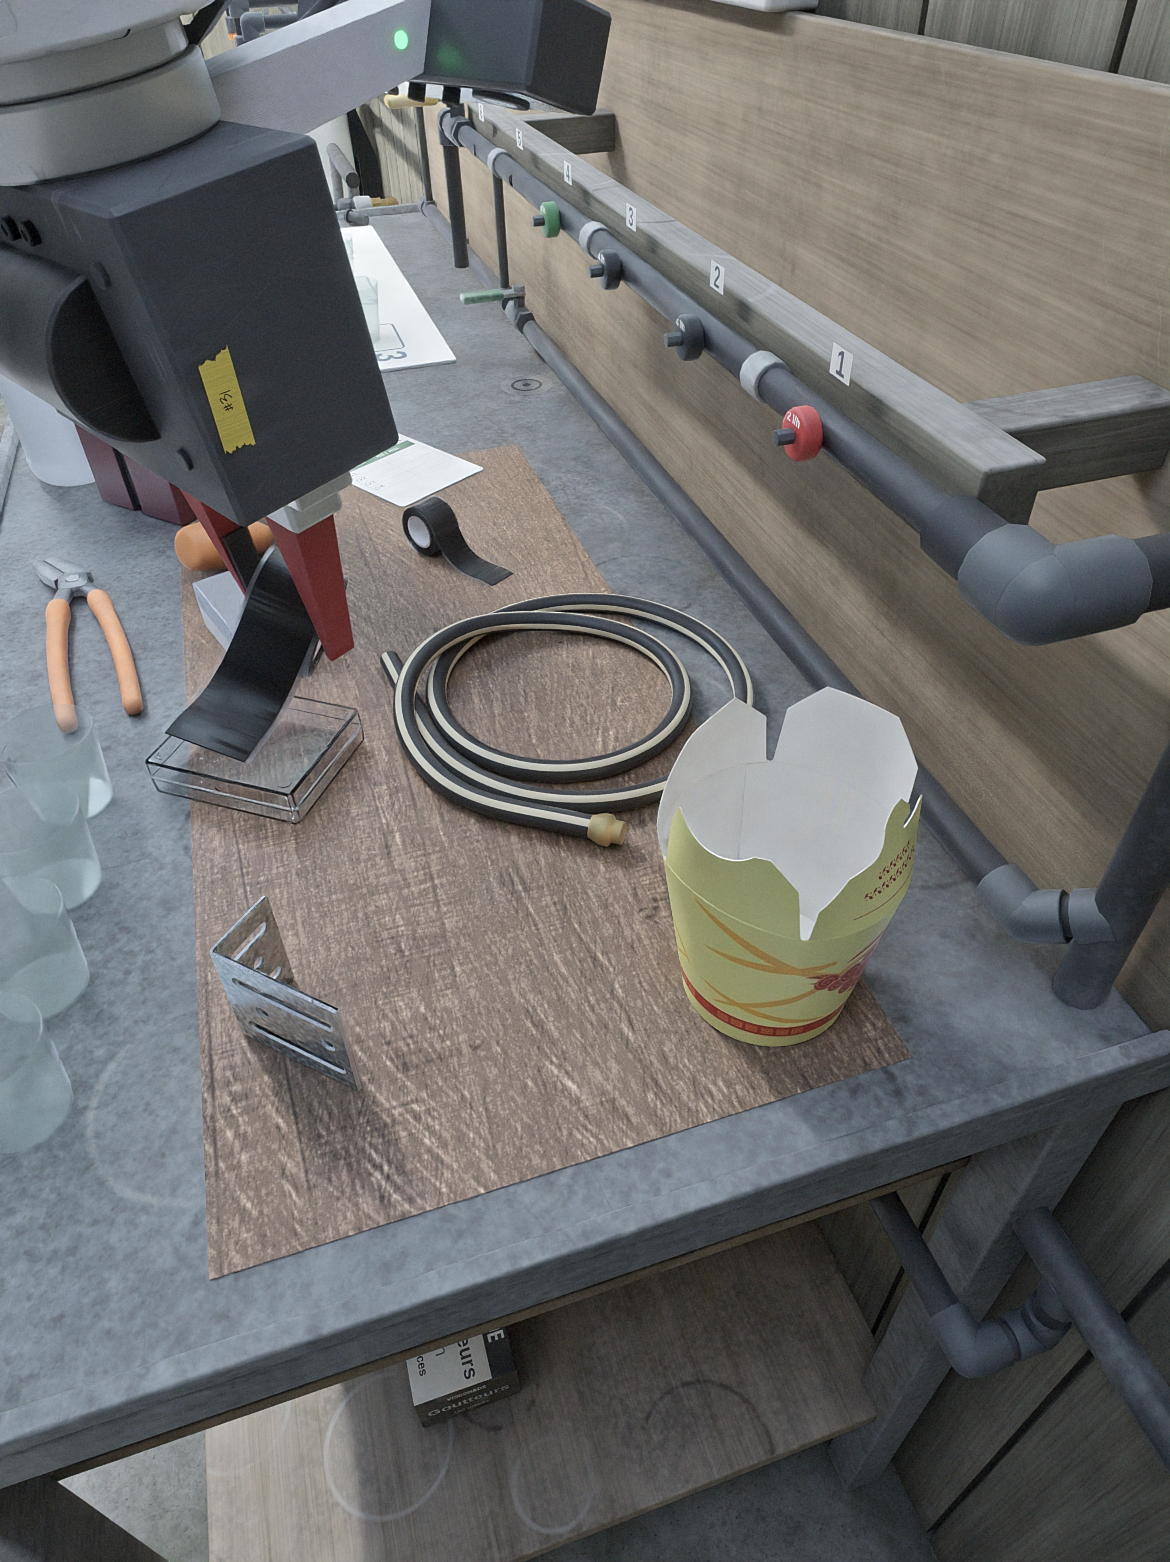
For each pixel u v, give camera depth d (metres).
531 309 1.312
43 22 0.218
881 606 0.654
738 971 0.455
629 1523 1.010
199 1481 1.045
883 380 0.408
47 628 0.771
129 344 0.260
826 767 0.492
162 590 0.834
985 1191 0.617
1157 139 0.388
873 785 0.477
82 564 0.869
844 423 0.407
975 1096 0.463
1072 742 0.509
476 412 1.095
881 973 0.530
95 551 0.886
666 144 0.810
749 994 0.465
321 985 0.532
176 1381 0.383
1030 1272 0.701
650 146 0.841
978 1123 0.461
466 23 0.293
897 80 0.525
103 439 0.329
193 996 0.530
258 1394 0.409
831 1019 0.496
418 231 1.656
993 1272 0.666
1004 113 0.459
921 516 0.360
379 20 0.293
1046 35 0.454
